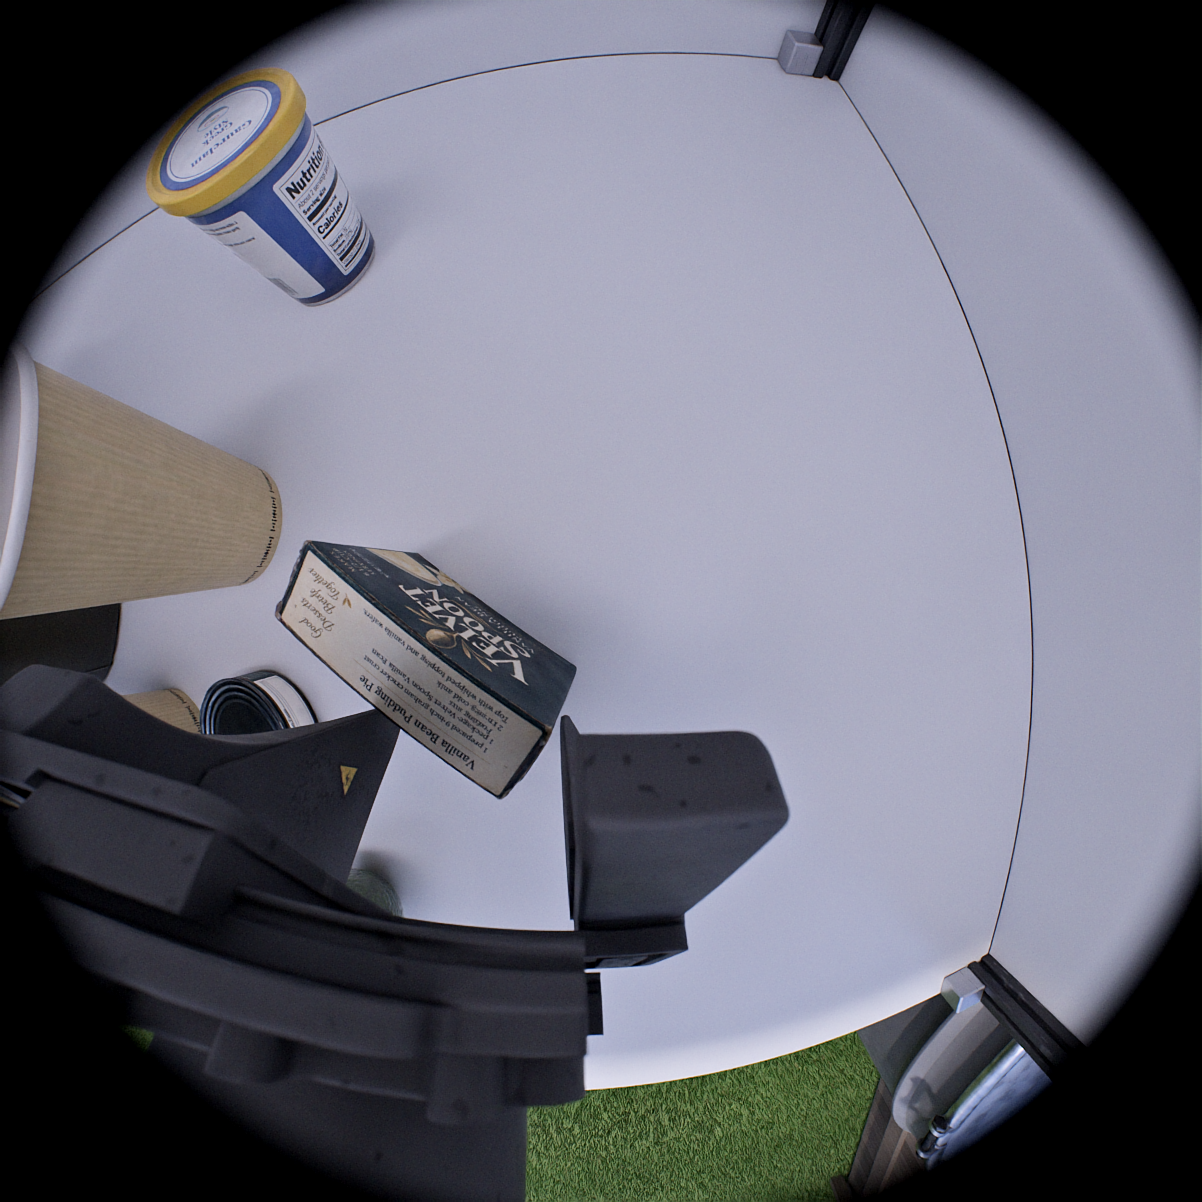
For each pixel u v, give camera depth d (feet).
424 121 0.627
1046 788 0.649
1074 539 0.558
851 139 0.646
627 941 0.190
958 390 0.679
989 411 0.682
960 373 0.677
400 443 0.667
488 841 0.697
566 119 0.636
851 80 0.599
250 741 0.222
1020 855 0.703
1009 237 0.475
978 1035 0.822
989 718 0.709
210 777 0.170
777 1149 3.785
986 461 0.686
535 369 0.666
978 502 0.689
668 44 0.601
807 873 0.712
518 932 0.188
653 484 0.678
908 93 0.493
